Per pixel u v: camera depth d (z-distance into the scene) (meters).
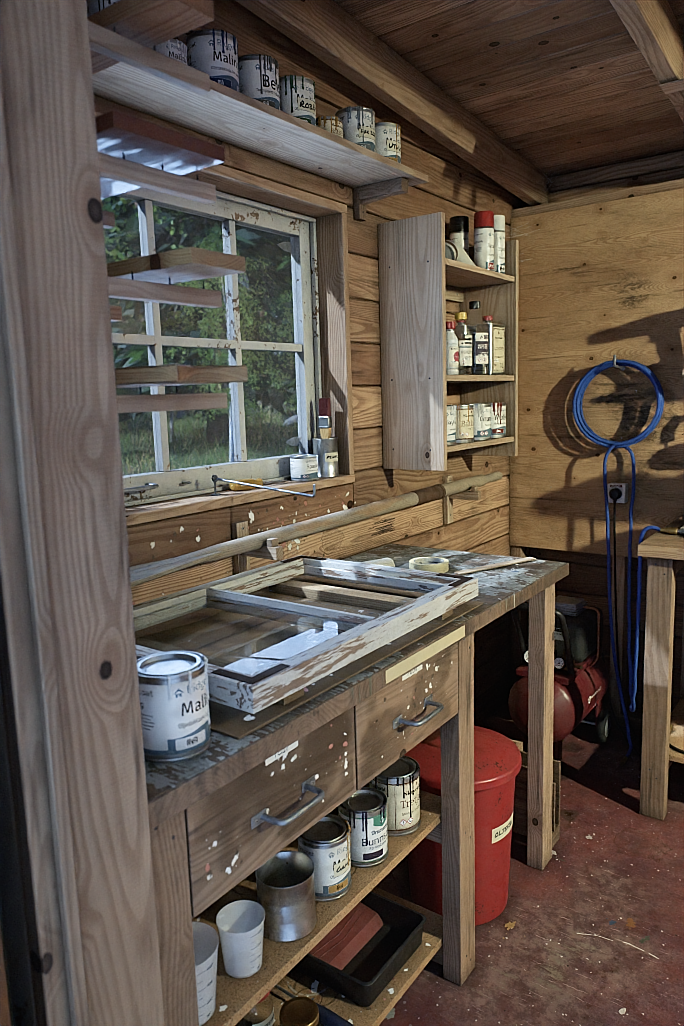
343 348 2.109
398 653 1.353
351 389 2.137
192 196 0.982
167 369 0.862
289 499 1.955
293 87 1.665
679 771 2.616
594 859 2.142
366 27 1.907
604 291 2.770
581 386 2.809
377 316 2.233
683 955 1.771
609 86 2.199
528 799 2.092
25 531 0.701
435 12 1.837
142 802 0.846
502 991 1.682
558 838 2.239
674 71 1.866
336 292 2.096
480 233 2.399
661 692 2.268
